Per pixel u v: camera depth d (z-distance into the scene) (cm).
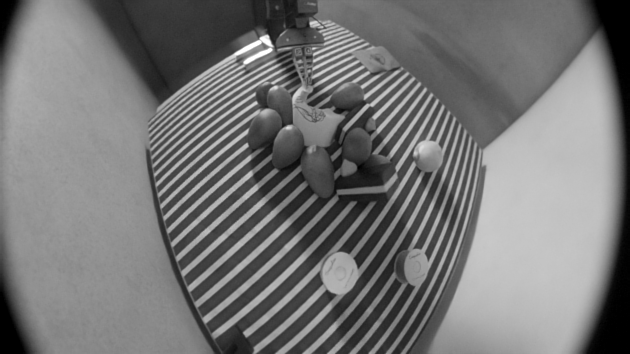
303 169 32.2
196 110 44.3
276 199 34.1
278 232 31.4
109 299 9.7
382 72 55.3
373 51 60.9
